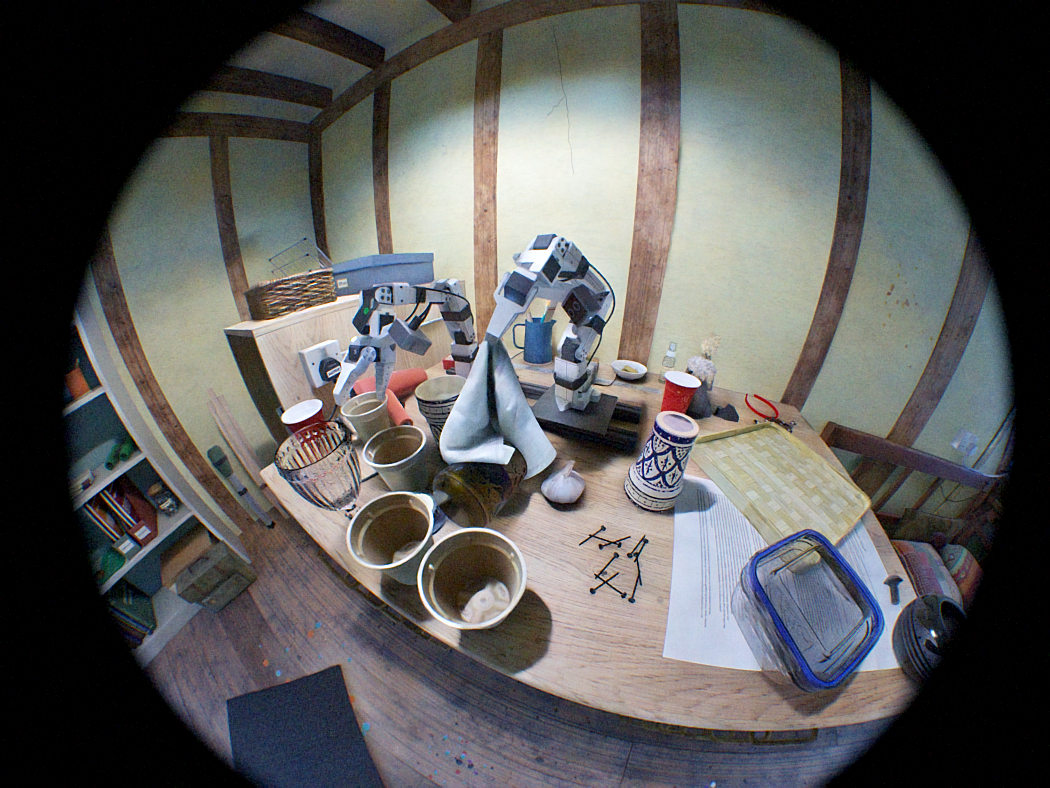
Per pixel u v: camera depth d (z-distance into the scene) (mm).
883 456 490
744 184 426
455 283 424
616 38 292
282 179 719
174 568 437
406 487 337
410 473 328
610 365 838
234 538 810
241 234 668
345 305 497
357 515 227
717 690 139
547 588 252
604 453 455
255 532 949
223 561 591
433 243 849
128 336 319
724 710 121
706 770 296
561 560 282
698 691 143
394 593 230
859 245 340
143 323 373
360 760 305
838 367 523
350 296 628
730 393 694
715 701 130
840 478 338
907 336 354
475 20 308
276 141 575
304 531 1042
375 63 425
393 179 748
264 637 545
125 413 295
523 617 223
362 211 870
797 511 301
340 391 286
